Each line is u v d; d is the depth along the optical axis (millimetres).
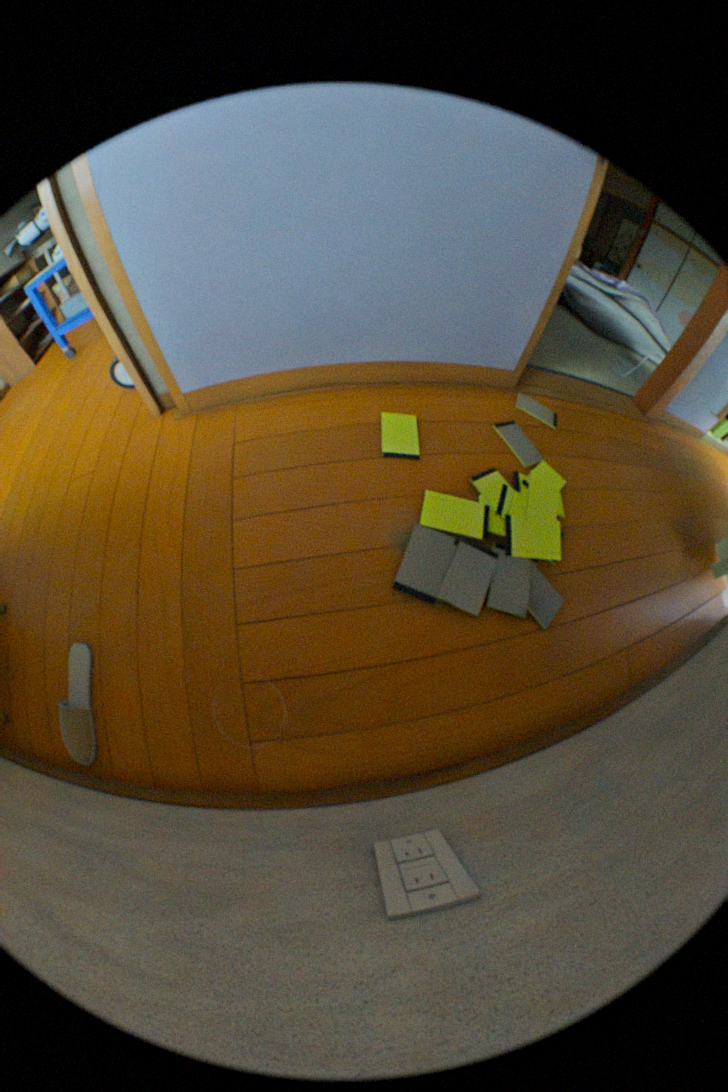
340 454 589
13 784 237
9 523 572
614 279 832
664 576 518
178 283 308
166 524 550
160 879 160
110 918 79
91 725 425
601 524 555
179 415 633
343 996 51
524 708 451
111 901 101
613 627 486
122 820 265
